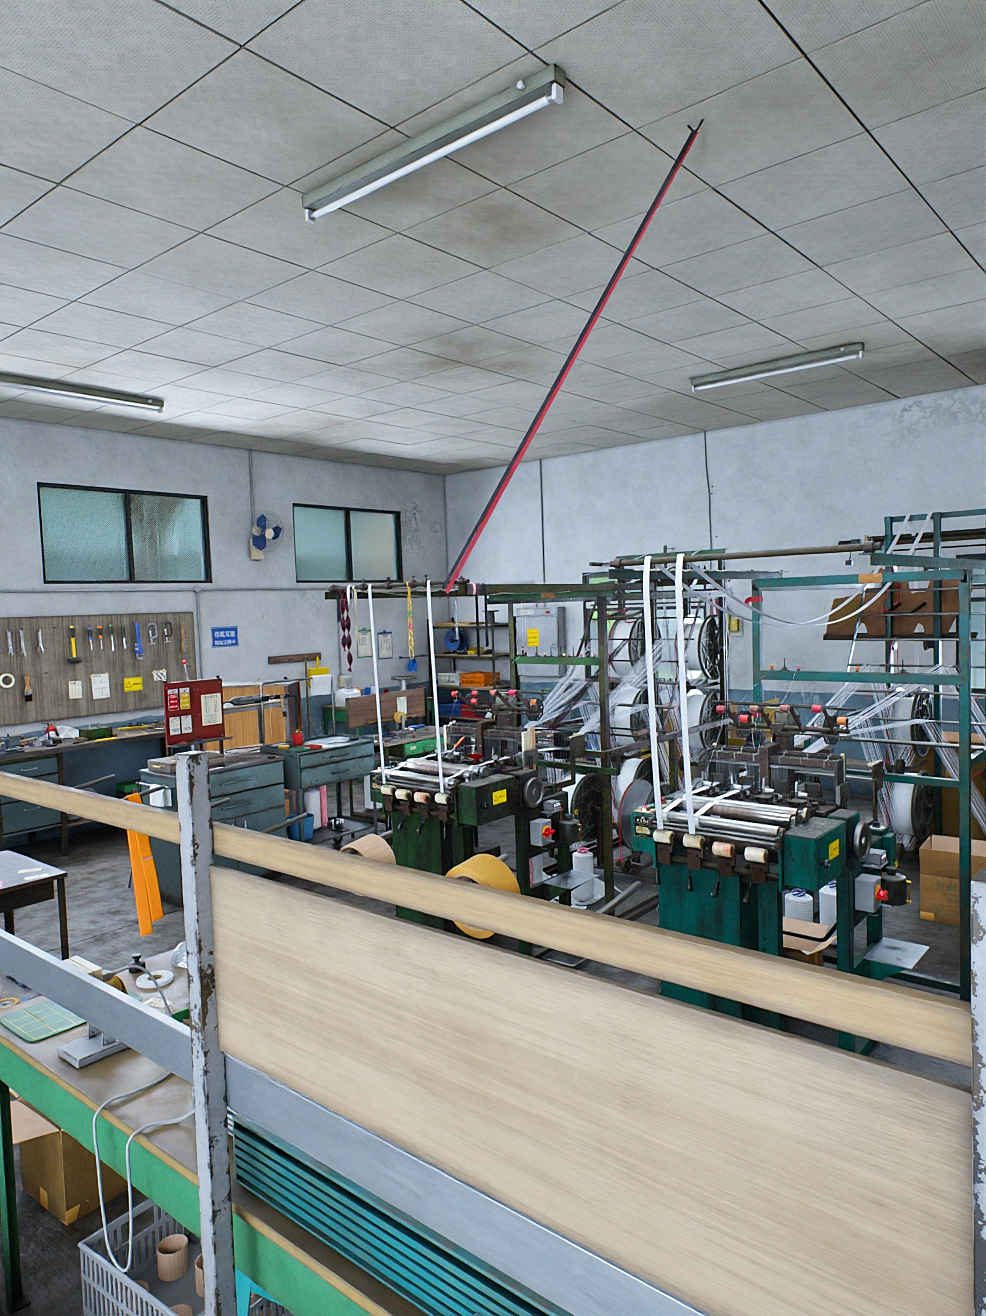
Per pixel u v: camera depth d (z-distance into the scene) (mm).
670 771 5488
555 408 7484
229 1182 1522
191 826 1455
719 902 3405
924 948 3544
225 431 7980
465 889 1114
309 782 6230
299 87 2784
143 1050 1699
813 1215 834
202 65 2658
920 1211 771
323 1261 1429
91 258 4059
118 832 7578
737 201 3692
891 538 5953
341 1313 1429
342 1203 1547
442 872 4422
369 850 1351
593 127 3075
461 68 2716
